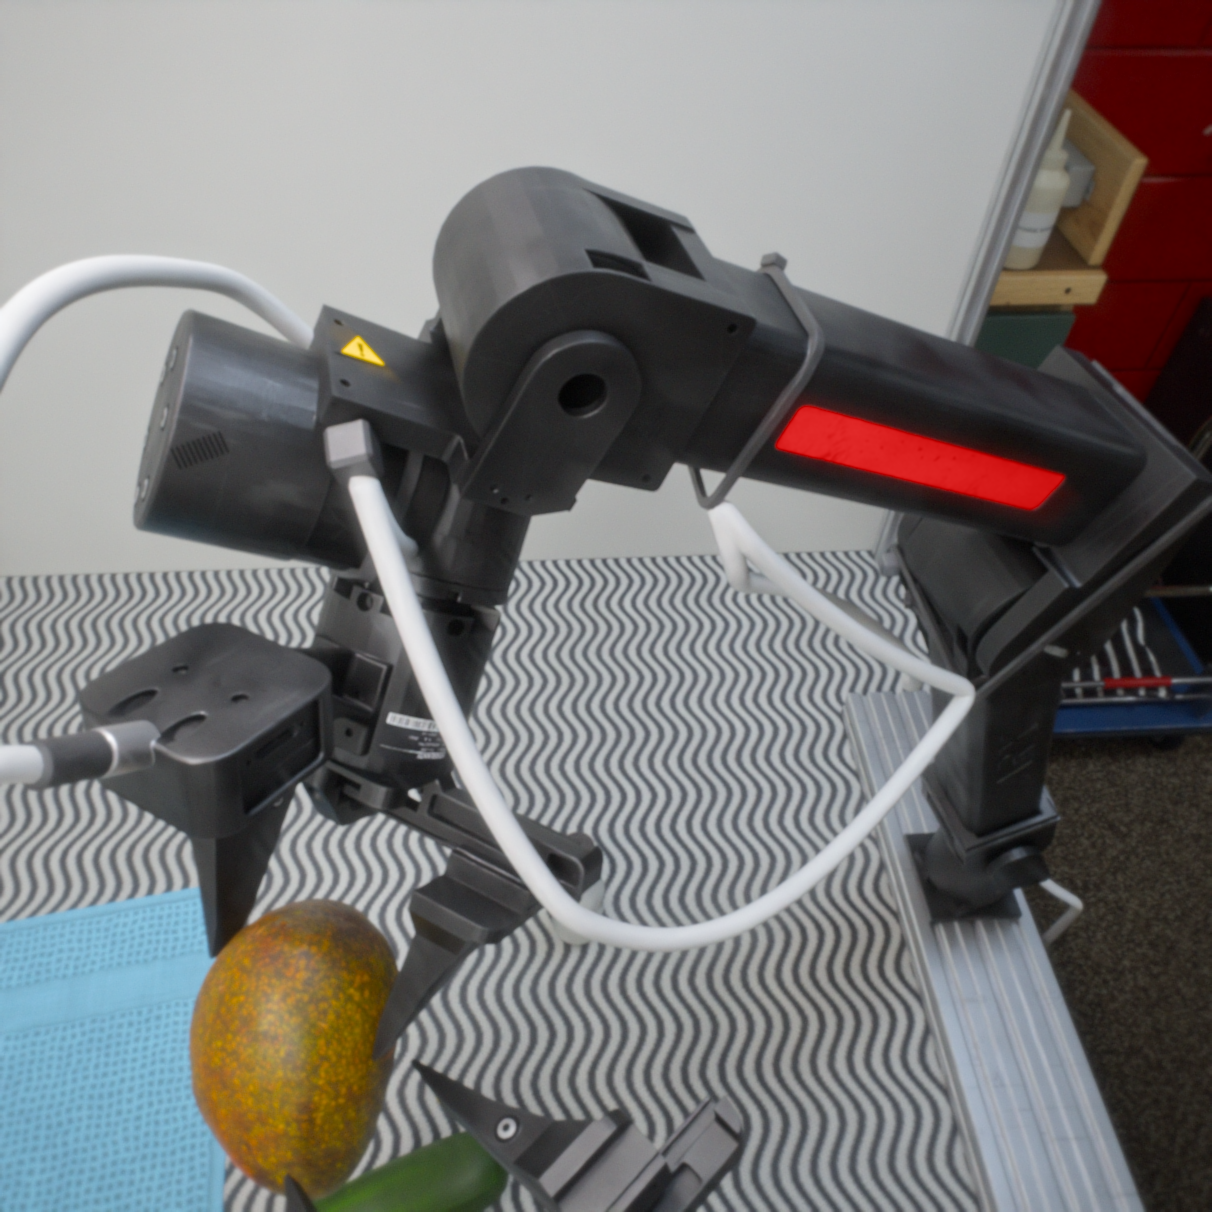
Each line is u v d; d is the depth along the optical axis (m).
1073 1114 0.586
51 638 0.872
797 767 0.790
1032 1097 0.597
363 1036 0.303
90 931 0.682
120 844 0.732
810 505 0.914
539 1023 0.646
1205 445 1.178
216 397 0.227
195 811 0.210
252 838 0.333
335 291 0.712
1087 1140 0.576
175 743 0.206
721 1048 0.637
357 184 0.652
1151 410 1.963
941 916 0.665
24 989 0.653
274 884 0.712
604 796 0.768
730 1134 0.269
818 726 0.818
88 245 0.674
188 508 0.234
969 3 0.589
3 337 0.185
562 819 0.753
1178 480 0.318
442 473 0.261
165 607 0.900
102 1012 0.644
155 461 0.232
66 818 0.746
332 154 0.636
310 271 0.699
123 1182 0.576
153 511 0.233
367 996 0.308
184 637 0.240
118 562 0.918
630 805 0.762
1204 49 1.464
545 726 0.814
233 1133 0.294
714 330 0.234
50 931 0.681
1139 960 1.505
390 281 0.709
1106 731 1.633
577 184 0.249
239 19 0.572
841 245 0.708
